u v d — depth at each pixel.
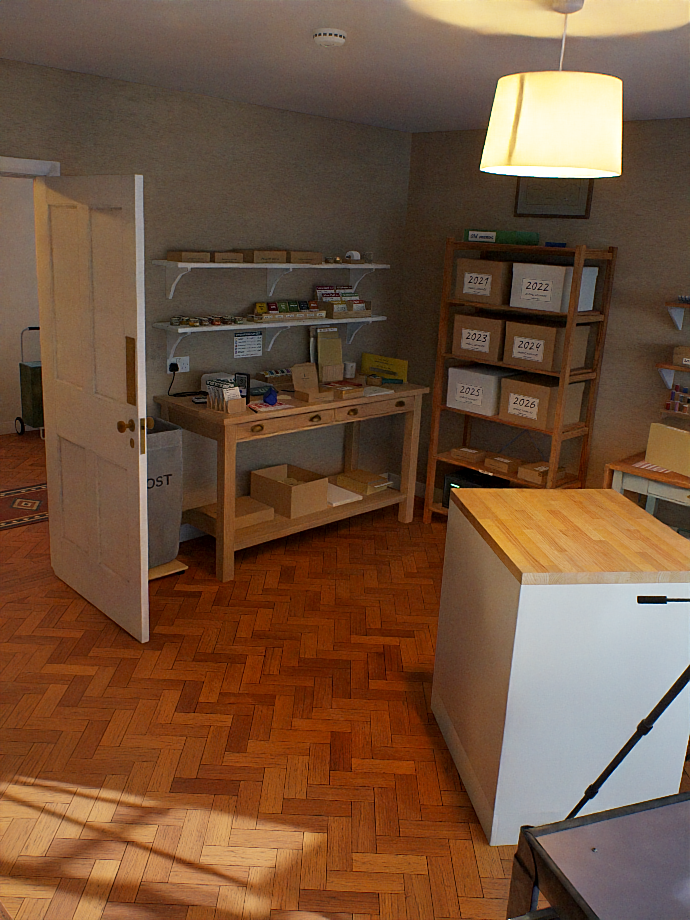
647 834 1.123
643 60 2.911
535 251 4.635
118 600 3.725
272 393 4.354
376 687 3.374
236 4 2.451
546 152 2.159
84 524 3.908
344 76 3.523
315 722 3.114
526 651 2.356
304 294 5.050
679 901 1.011
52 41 3.121
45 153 3.738
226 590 4.189
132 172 4.061
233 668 3.460
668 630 2.406
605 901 1.005
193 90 4.122
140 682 3.320
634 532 2.651
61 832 2.494
